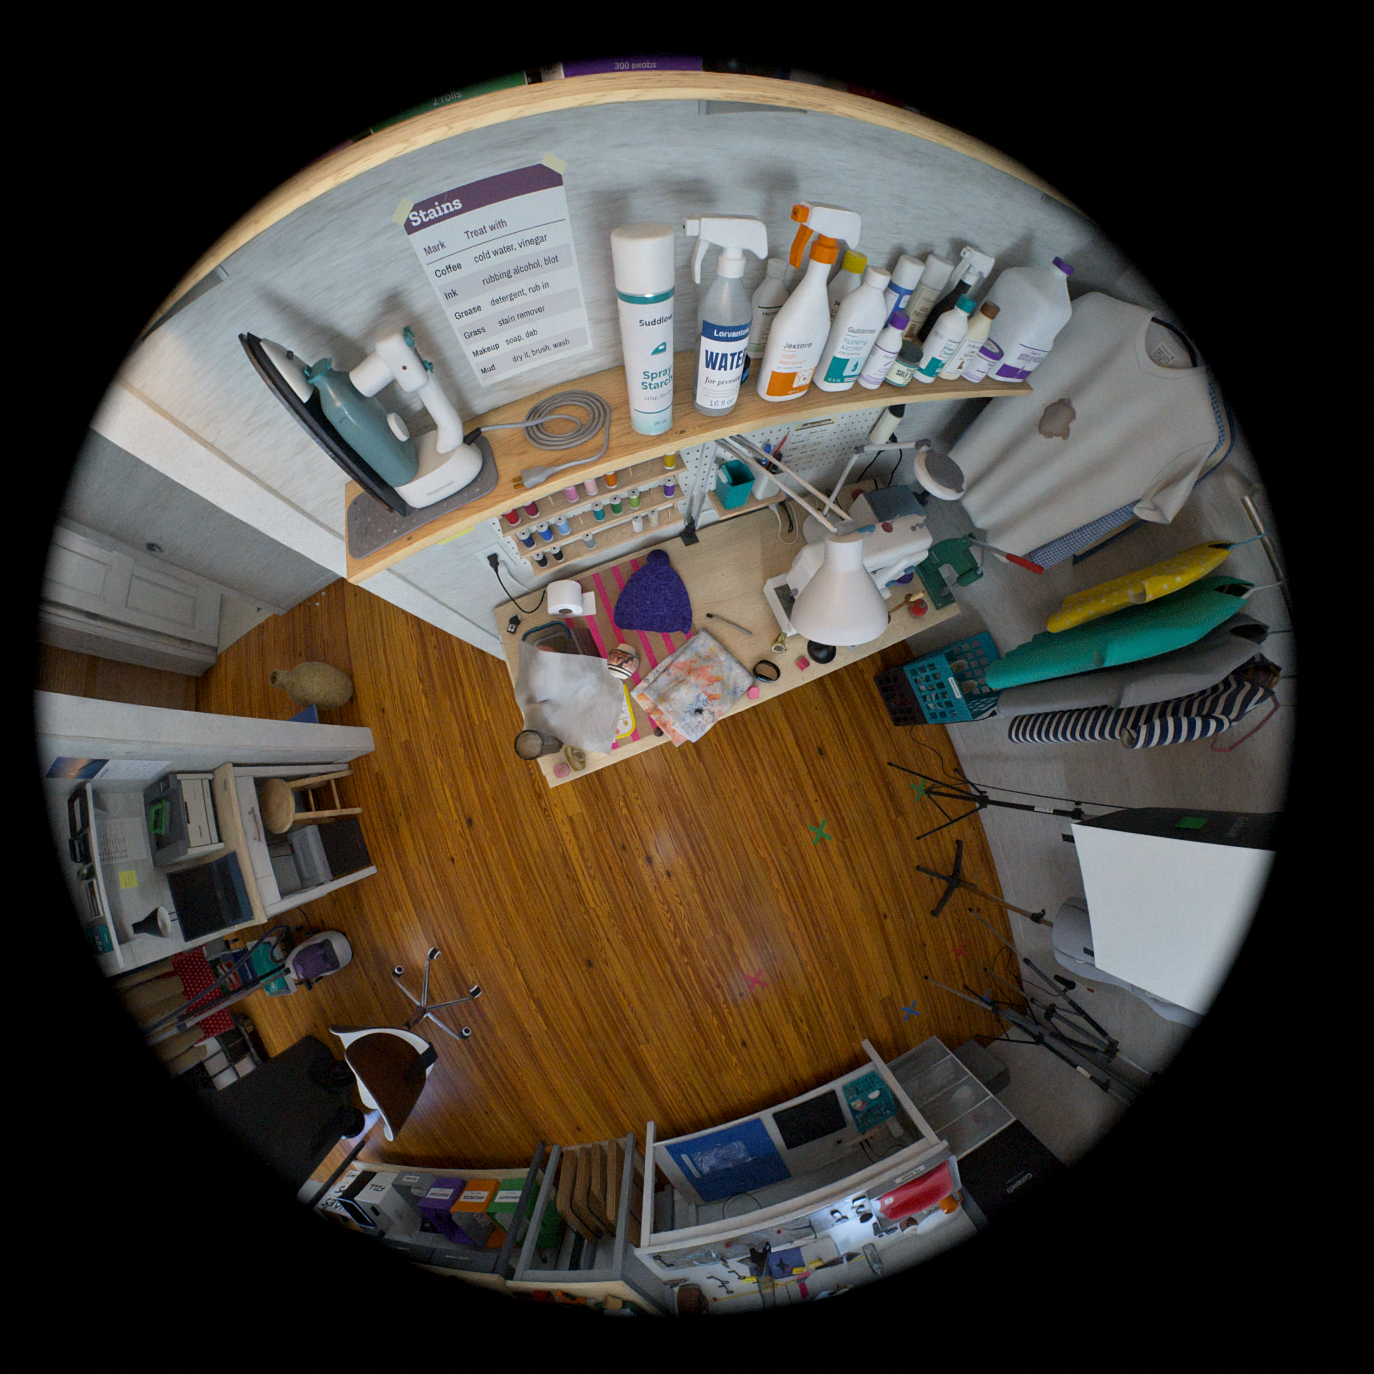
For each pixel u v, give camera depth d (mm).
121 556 1102
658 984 1534
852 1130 1174
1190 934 276
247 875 928
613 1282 496
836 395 453
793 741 1752
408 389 278
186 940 676
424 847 1665
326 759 1579
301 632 1909
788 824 1676
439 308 287
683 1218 1024
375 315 257
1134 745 475
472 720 1790
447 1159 1243
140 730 590
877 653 1832
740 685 924
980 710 1254
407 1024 1206
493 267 268
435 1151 1253
